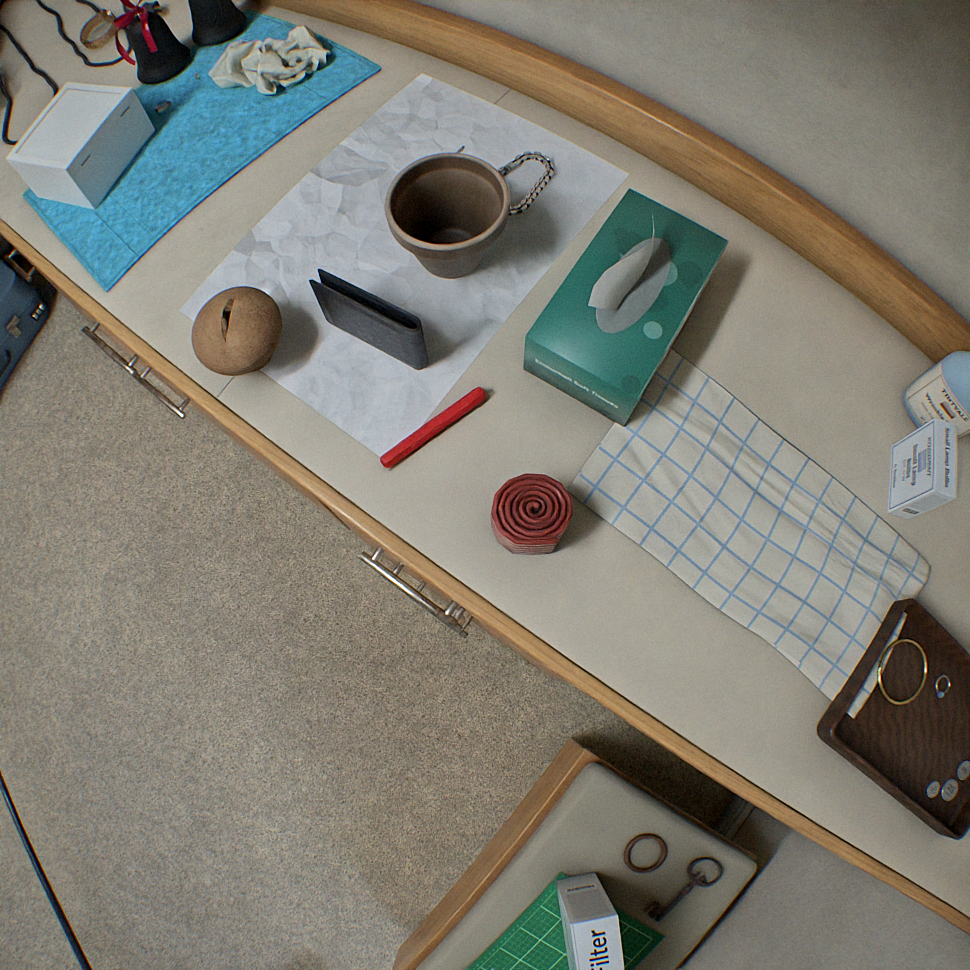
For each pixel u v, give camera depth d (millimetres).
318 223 695
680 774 1418
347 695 1457
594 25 601
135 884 1336
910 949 597
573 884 911
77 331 1655
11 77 787
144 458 1573
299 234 692
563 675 597
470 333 665
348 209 699
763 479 633
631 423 643
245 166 715
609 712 1450
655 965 911
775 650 599
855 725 577
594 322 591
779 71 513
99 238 695
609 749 1432
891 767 566
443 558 618
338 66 750
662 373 655
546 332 590
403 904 1351
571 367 592
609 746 1434
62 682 1447
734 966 902
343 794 1408
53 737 1414
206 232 696
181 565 1516
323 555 1524
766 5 450
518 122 728
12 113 767
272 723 1441
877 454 641
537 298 674
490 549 620
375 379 655
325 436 643
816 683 591
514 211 690
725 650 600
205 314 590
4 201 724
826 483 633
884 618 594
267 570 1516
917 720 576
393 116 731
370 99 738
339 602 1501
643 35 577
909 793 558
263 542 1529
